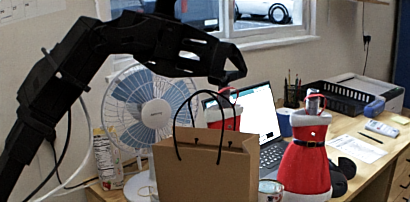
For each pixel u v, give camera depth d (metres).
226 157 0.674
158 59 0.398
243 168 0.677
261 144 1.245
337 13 1.829
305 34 1.753
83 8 0.887
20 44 0.799
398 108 1.952
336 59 2.012
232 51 0.356
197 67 0.358
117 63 1.097
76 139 1.071
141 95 0.823
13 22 0.750
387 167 1.340
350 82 2.050
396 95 1.852
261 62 1.552
